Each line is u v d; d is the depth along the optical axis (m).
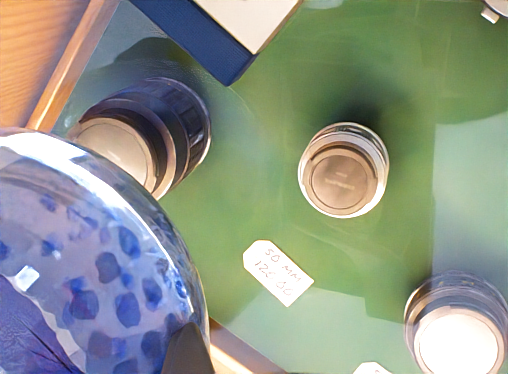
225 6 0.128
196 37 0.133
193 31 0.133
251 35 0.129
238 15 0.128
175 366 0.091
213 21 0.132
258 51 0.133
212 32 0.132
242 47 0.132
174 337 0.107
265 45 0.136
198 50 0.134
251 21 0.128
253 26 0.128
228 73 0.134
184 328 0.110
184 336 0.105
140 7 0.134
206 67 0.135
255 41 0.129
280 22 0.127
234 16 0.129
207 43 0.133
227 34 0.132
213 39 0.133
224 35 0.132
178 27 0.134
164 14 0.134
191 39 0.134
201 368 0.090
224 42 0.132
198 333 0.108
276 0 0.126
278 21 0.127
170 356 0.097
